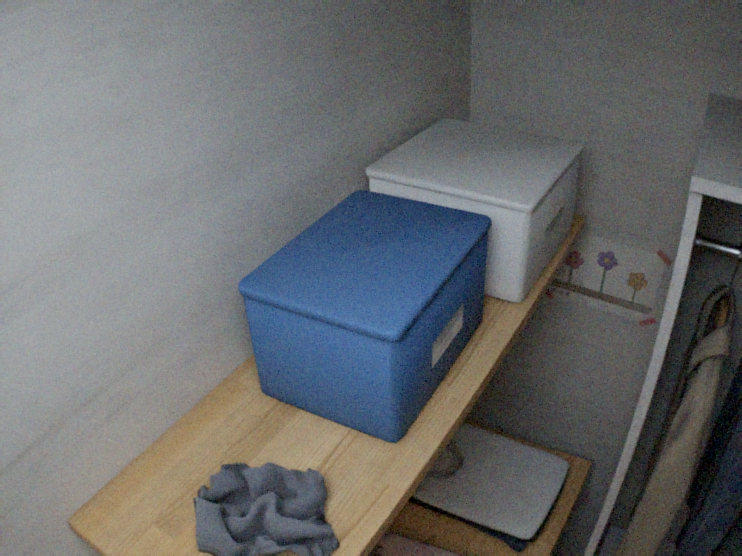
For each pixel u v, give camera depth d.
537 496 1.449
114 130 0.623
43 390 0.609
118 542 0.640
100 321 0.668
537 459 1.544
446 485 1.498
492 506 1.430
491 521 1.387
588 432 1.707
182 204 0.742
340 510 0.694
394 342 0.695
